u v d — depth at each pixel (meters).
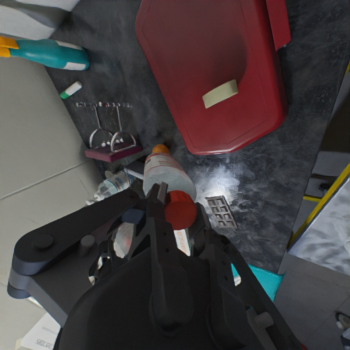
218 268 0.070
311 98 0.219
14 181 0.440
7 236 0.436
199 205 0.137
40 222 0.504
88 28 0.333
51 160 0.517
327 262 0.528
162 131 0.384
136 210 0.087
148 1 0.233
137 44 0.299
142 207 0.091
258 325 0.071
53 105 0.510
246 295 0.083
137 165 0.473
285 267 1.490
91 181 0.654
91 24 0.324
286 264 1.462
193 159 0.383
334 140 0.808
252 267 0.499
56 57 0.318
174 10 0.223
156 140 0.410
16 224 0.451
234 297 0.059
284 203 0.326
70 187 0.579
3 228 0.428
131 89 0.362
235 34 0.202
